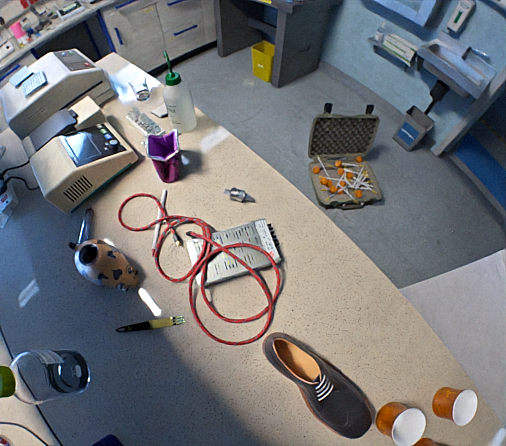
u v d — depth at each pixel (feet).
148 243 1.847
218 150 2.097
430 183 5.414
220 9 5.309
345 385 1.341
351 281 1.734
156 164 1.820
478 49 2.902
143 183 2.012
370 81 5.806
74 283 1.759
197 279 1.660
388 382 1.504
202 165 2.050
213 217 1.900
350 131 4.662
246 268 1.657
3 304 1.702
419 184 5.397
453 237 4.954
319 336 1.625
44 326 1.653
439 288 2.613
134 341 1.630
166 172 1.943
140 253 1.824
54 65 1.898
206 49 7.177
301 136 5.806
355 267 1.765
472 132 6.144
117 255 1.592
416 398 1.450
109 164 1.846
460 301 2.265
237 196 1.866
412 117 5.313
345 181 5.102
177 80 1.677
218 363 1.586
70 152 1.714
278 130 5.868
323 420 1.304
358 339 1.609
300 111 6.094
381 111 6.185
